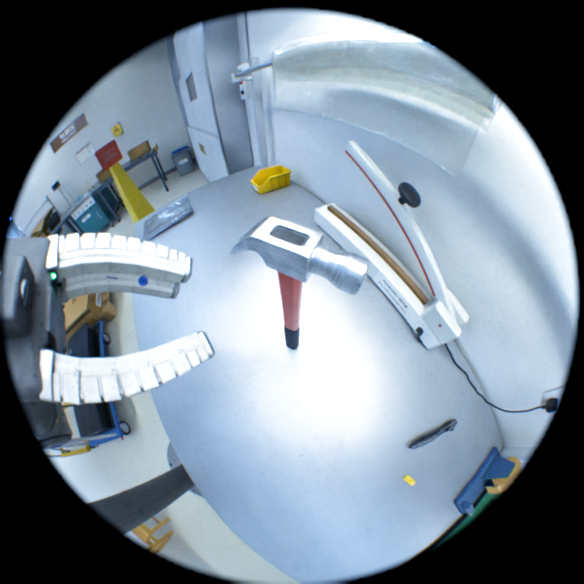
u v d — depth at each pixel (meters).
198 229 0.613
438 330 0.329
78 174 1.323
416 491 0.209
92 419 0.606
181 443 0.298
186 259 0.127
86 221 1.602
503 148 0.090
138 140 1.796
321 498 0.240
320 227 0.590
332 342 0.416
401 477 0.242
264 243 0.123
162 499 0.309
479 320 0.316
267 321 0.443
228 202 0.686
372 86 0.217
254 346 0.415
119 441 0.772
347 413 0.339
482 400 0.293
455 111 0.123
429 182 0.294
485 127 0.094
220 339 0.423
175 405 0.342
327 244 0.556
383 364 0.385
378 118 0.283
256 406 0.352
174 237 0.603
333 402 0.352
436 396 0.331
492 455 0.173
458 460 0.223
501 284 0.228
